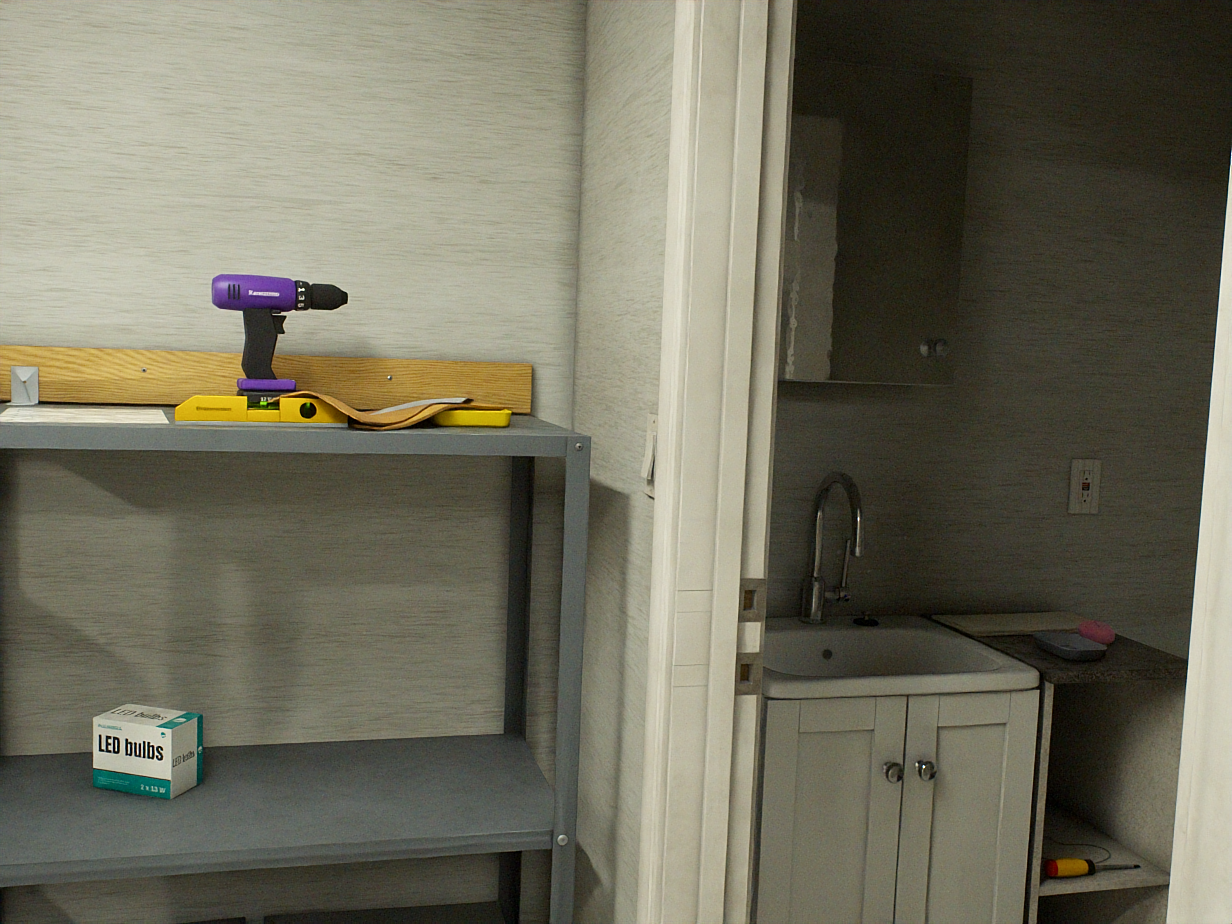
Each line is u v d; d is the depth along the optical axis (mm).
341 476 2090
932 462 2380
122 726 1822
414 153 2069
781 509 2307
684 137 1529
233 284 1835
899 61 2279
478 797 1866
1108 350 2457
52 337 1952
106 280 1964
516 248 2129
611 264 1923
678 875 1606
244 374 2015
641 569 1729
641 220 1757
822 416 2310
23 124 1911
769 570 2313
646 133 1739
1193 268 2490
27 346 1926
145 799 1806
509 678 2172
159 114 1960
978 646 2145
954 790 1977
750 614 1594
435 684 2169
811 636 2219
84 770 1914
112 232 1959
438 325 2108
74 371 1947
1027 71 2349
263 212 2015
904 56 2281
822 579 2273
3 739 1992
